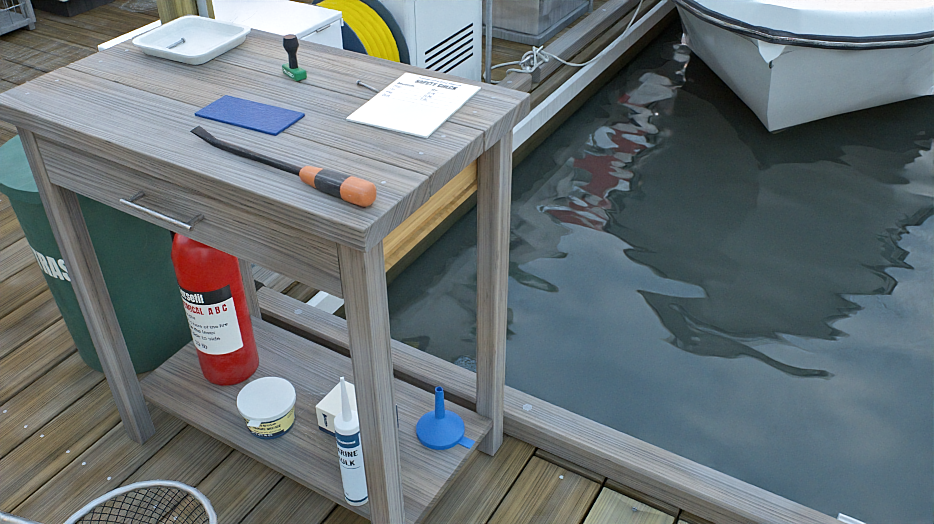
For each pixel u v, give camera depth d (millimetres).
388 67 1420
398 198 1074
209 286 1638
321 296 2309
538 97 3280
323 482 1593
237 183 1108
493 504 1695
